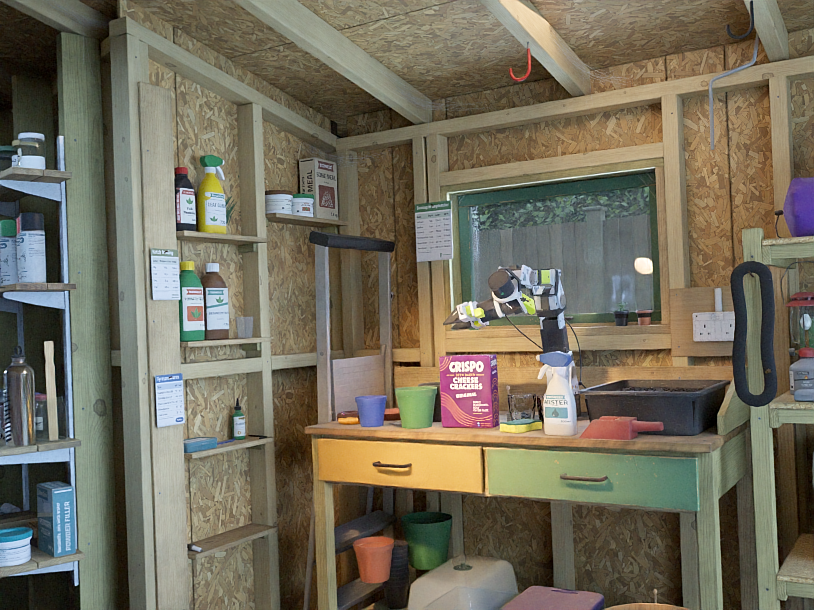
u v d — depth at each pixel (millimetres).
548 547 2981
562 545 2875
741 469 2455
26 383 2385
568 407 2308
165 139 2592
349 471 2662
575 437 2279
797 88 2555
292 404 3181
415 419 2576
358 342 3344
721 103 2668
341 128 3549
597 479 2204
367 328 3370
